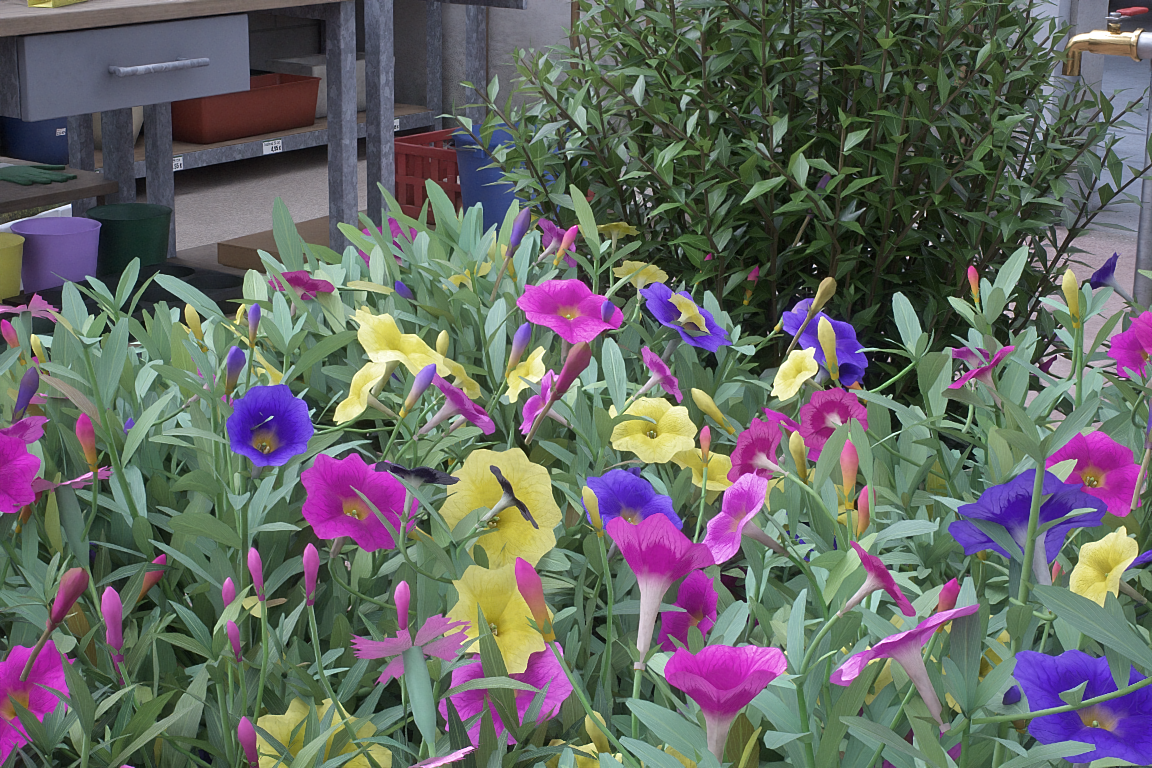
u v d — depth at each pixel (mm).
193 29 3073
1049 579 605
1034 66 1247
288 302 1129
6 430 760
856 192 1143
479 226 1118
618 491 807
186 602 878
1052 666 555
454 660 678
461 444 1020
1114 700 551
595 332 925
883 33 1099
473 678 725
